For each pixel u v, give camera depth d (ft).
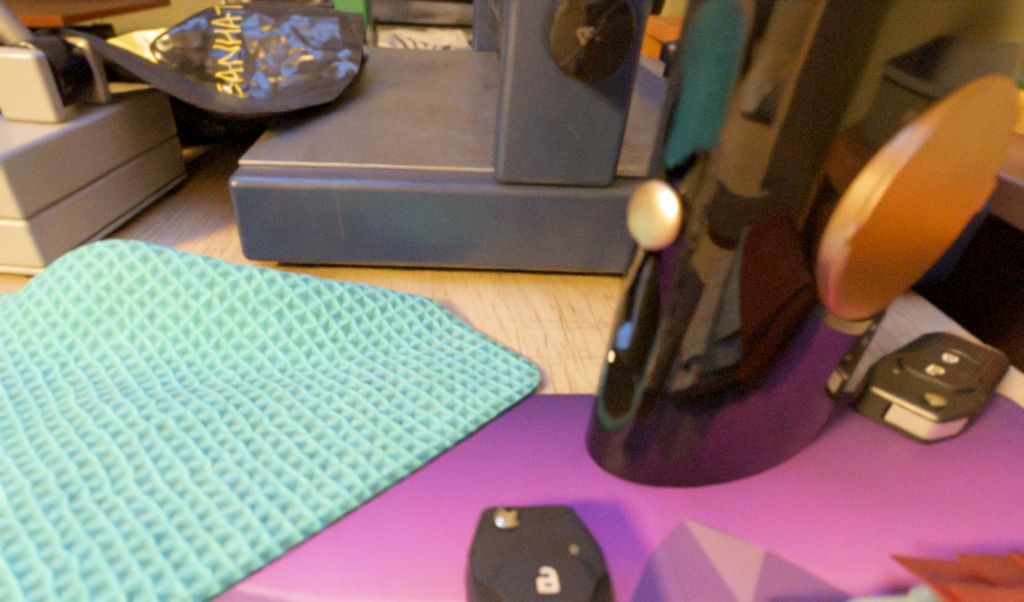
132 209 1.194
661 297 0.537
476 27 1.903
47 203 0.967
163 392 0.759
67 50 1.017
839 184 0.456
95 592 0.533
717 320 0.530
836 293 0.511
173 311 0.823
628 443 0.643
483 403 0.764
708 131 0.447
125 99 1.154
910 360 0.799
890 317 1.013
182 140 1.422
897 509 0.657
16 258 0.969
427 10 3.631
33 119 0.997
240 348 0.824
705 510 0.646
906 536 0.627
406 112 1.268
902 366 0.792
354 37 1.395
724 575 0.581
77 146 1.021
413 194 0.948
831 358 0.601
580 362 0.873
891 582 0.581
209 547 0.576
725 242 0.486
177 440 0.689
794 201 0.461
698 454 0.634
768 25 0.396
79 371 0.797
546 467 0.690
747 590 0.568
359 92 1.405
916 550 0.613
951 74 0.424
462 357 0.855
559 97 0.858
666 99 0.481
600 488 0.666
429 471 0.678
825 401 0.664
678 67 0.457
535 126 0.884
